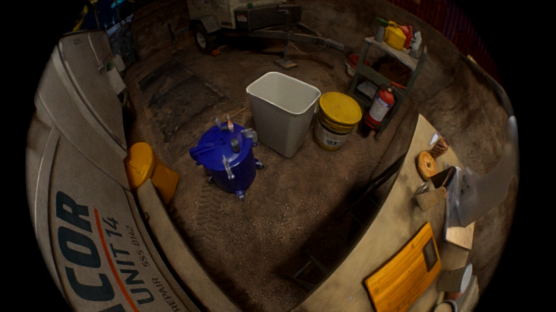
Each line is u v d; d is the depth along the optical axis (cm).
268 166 124.9
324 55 215.4
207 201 112.2
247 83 173.7
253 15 135.0
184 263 57.4
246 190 116.3
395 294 18.5
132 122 155.5
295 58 205.2
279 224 105.3
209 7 150.7
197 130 141.9
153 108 162.9
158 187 93.9
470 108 45.9
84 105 34.4
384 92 90.3
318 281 86.2
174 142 136.4
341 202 111.2
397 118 153.4
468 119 48.6
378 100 96.8
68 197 15.2
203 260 92.4
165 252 58.9
